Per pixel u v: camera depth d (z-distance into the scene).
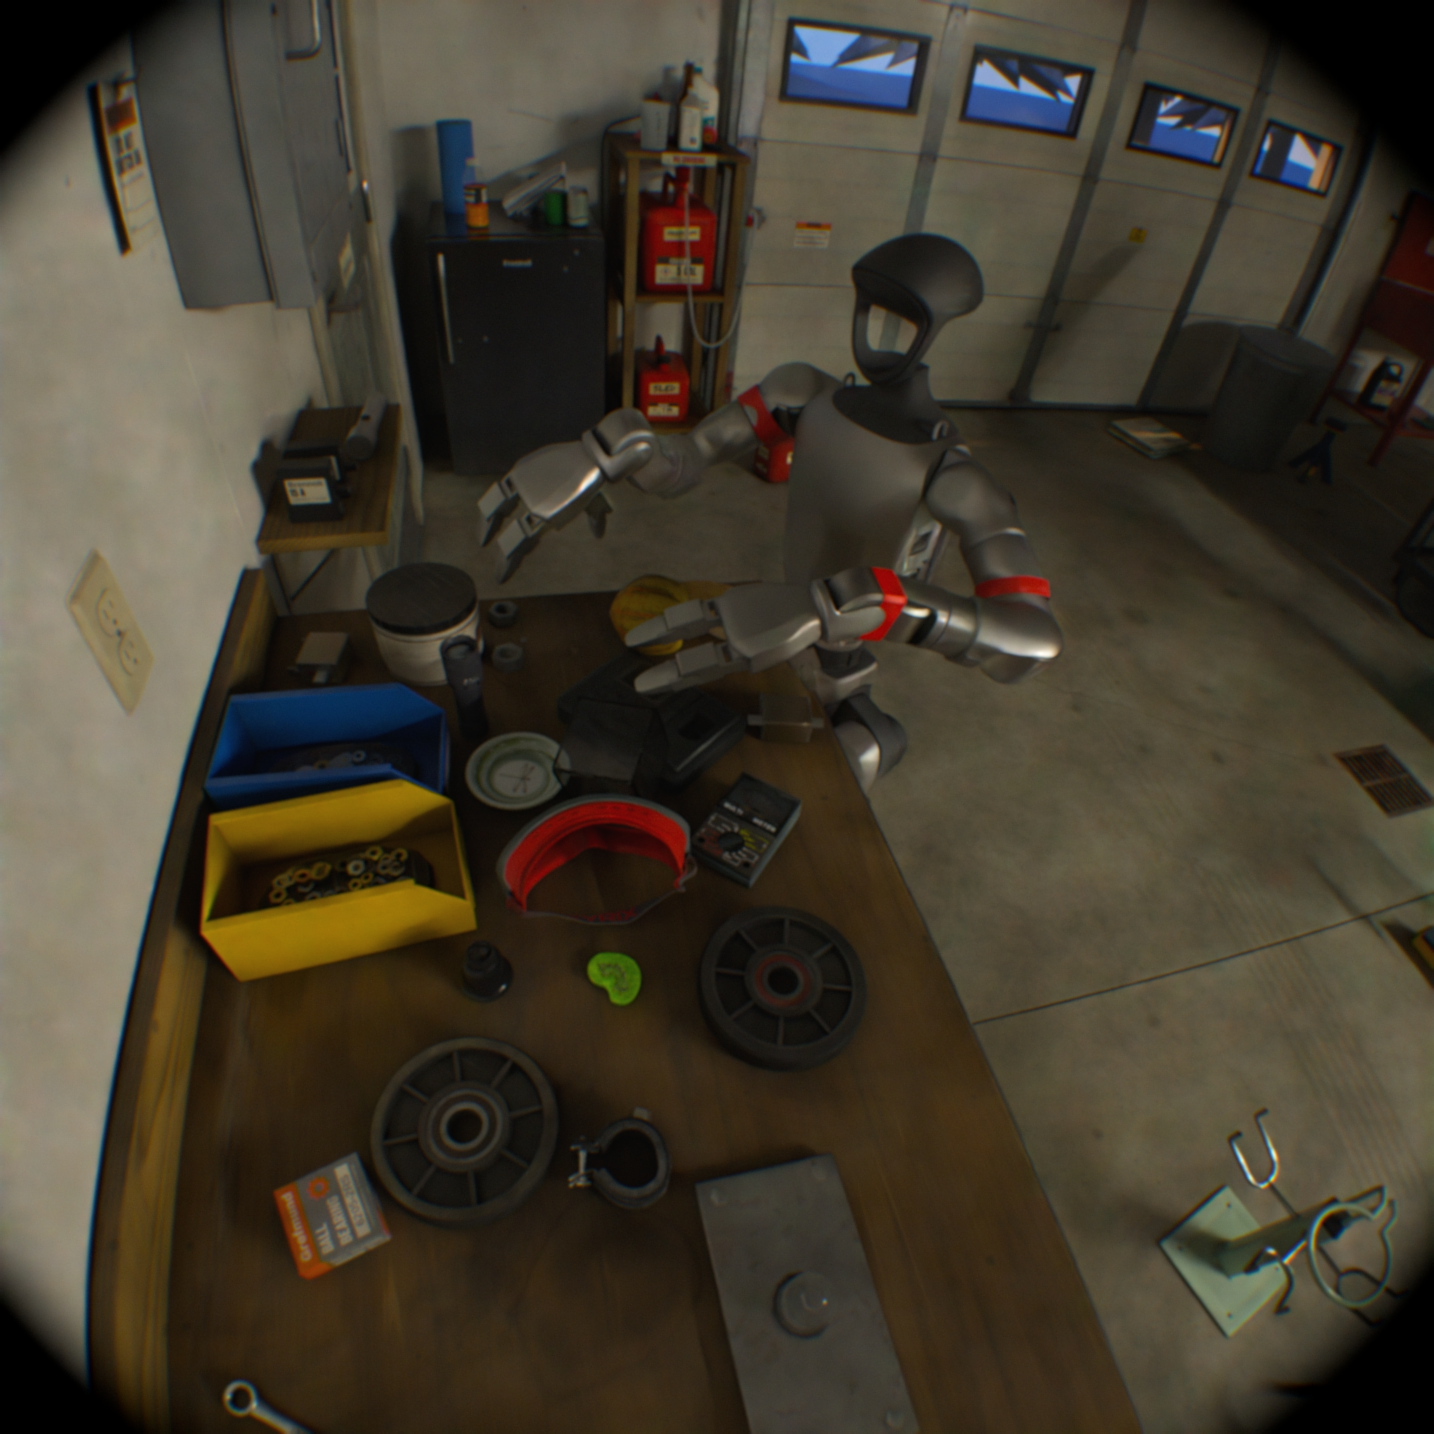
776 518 2.866
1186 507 3.247
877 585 0.701
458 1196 0.495
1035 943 1.706
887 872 0.724
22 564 0.439
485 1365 0.440
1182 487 3.382
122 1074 0.473
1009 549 0.785
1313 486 3.589
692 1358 0.453
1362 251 3.513
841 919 0.685
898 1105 0.576
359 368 1.731
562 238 2.343
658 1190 0.498
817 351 3.372
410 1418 0.414
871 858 0.734
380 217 2.198
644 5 2.358
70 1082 0.424
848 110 2.689
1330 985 1.667
